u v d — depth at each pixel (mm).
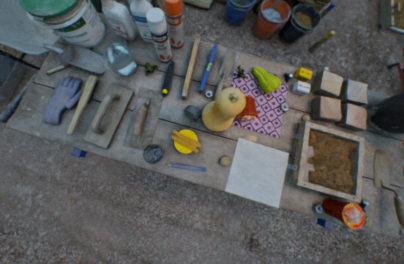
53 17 455
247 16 1654
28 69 1419
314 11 1402
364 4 1779
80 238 1183
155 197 1269
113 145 566
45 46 570
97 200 1242
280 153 590
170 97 612
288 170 581
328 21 1697
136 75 622
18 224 1177
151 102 603
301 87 611
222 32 1595
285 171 577
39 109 577
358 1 1783
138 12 505
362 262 1245
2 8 914
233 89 378
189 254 1203
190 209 1265
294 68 665
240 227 1259
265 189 562
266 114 618
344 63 1608
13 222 1176
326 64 1594
